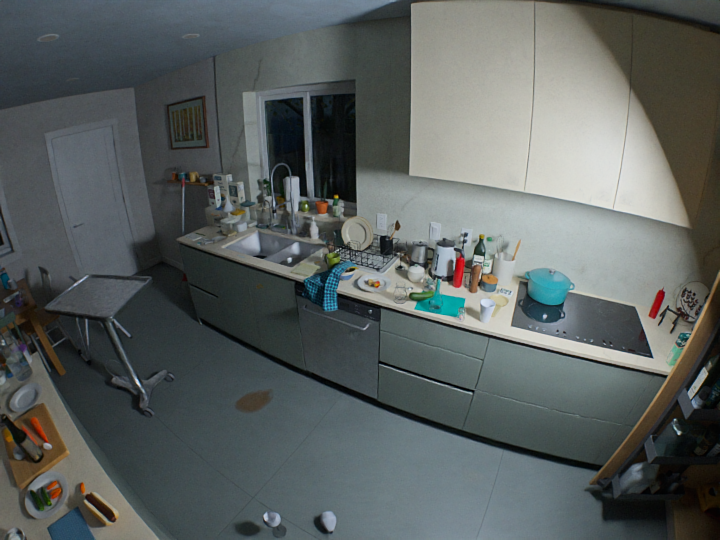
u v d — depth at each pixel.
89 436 1.340
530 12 1.095
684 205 1.047
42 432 0.766
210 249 2.417
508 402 1.610
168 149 3.313
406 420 2.068
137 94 3.306
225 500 1.466
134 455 1.622
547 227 1.768
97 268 3.434
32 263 2.614
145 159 3.666
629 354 1.234
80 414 1.813
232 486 1.558
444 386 1.786
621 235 1.544
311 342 2.208
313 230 2.548
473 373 1.654
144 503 1.335
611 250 1.604
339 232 2.486
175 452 1.713
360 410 2.159
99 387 2.104
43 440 0.751
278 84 2.285
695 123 0.898
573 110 1.188
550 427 1.529
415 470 1.706
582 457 1.483
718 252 1.221
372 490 1.592
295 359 2.389
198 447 1.780
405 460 1.776
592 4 0.976
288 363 2.568
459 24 1.272
